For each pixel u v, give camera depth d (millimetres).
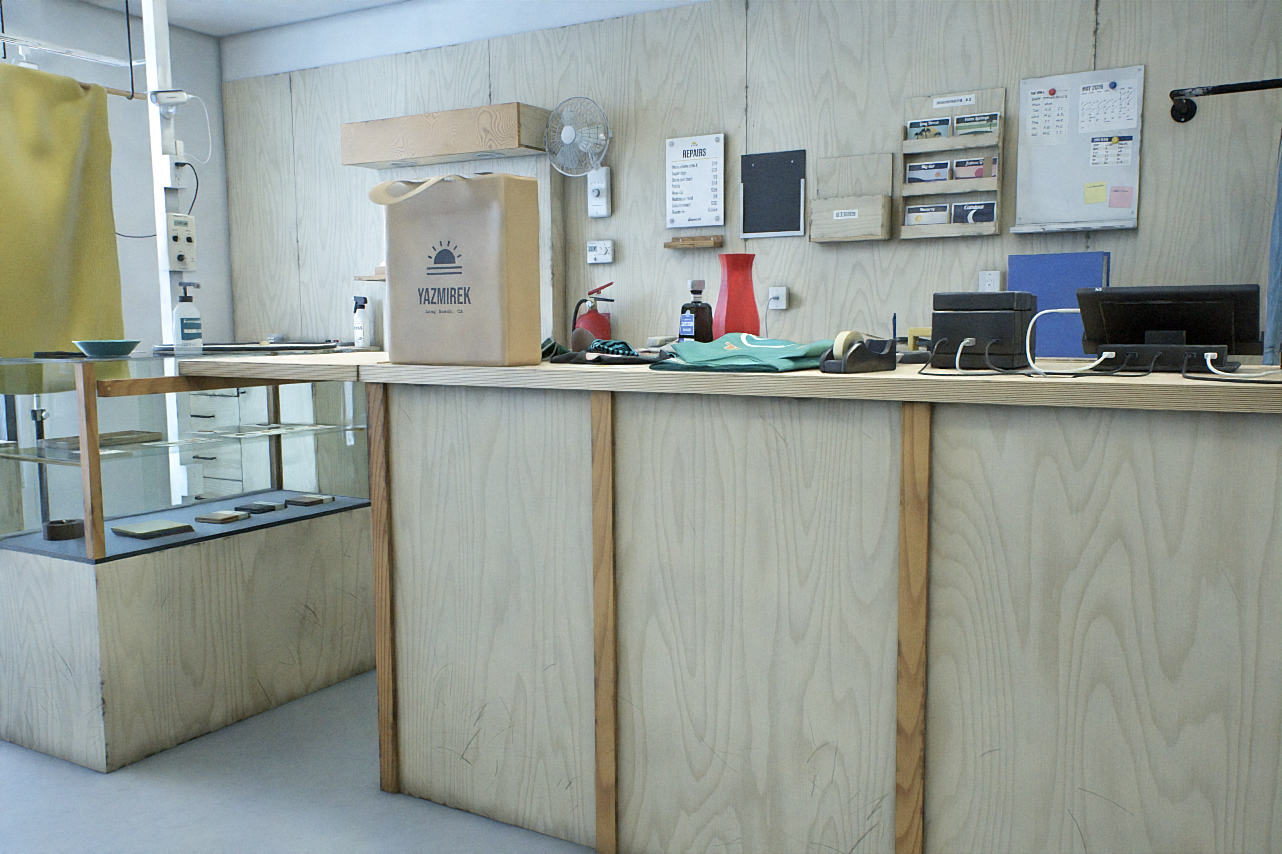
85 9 4936
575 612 2112
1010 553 1679
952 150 3729
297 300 5428
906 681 1771
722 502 1925
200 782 2469
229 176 5589
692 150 4214
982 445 1685
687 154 4227
